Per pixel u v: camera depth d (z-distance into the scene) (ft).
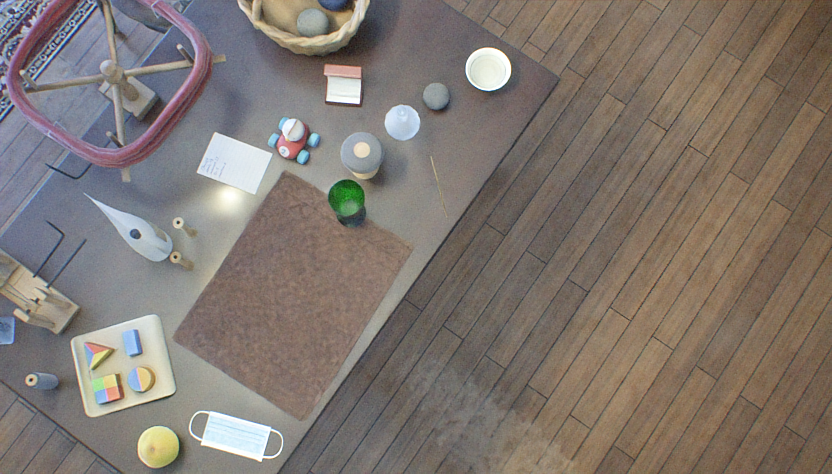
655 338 8.633
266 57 6.594
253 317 6.187
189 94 5.867
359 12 6.188
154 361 6.081
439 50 6.596
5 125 9.117
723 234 8.840
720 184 8.944
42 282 6.194
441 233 6.314
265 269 6.255
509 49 6.594
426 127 6.475
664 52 9.235
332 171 6.412
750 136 9.044
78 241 6.319
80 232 6.332
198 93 5.946
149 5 5.978
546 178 8.969
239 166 6.420
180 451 6.019
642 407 8.502
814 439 8.431
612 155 9.013
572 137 9.055
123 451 6.022
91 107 9.151
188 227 6.157
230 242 6.311
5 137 9.091
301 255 6.274
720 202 8.906
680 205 8.903
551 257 8.802
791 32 9.271
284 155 6.346
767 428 8.455
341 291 6.220
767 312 8.679
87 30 9.324
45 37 6.018
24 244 6.317
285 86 6.546
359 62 6.581
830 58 9.210
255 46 6.612
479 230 8.863
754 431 8.450
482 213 8.899
